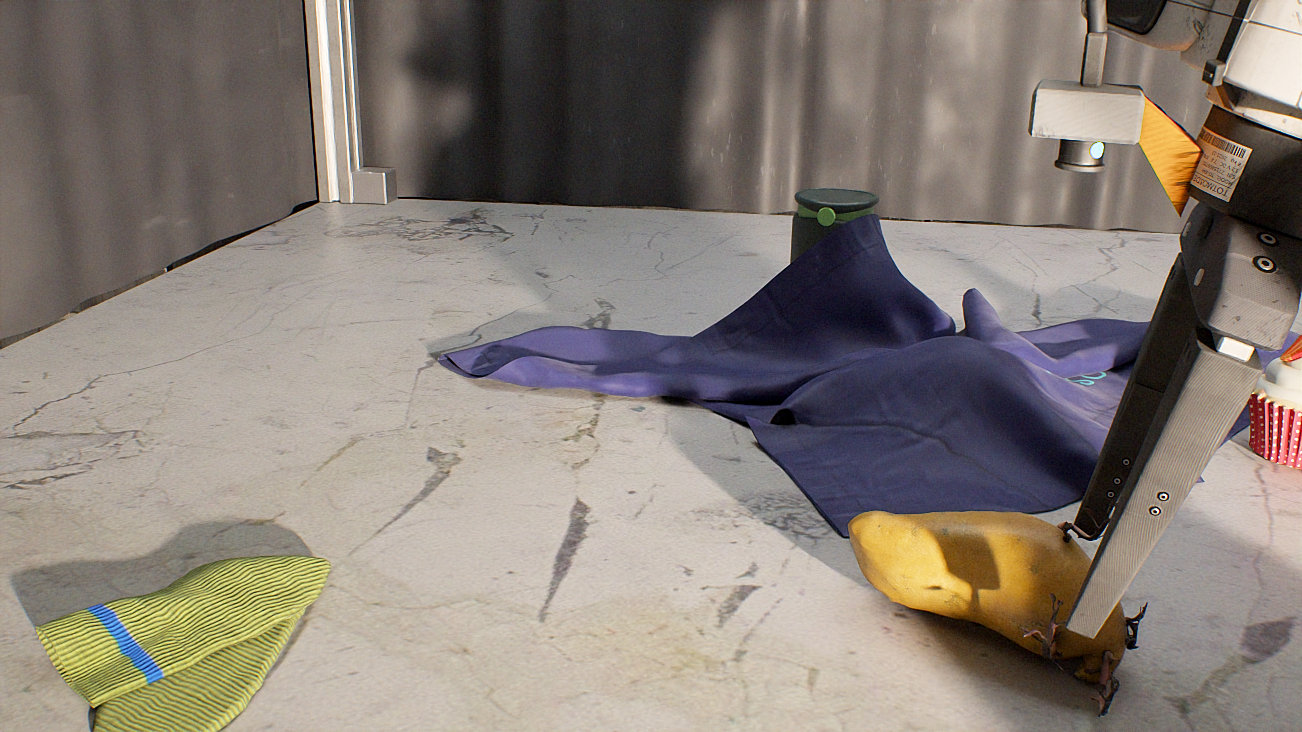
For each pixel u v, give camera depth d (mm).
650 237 1210
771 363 816
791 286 821
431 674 476
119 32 986
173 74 1077
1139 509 394
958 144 1278
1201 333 378
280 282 1034
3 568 551
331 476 654
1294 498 639
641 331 859
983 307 845
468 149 1374
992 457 663
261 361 835
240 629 490
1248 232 375
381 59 1345
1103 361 814
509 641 500
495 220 1279
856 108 1291
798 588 544
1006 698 464
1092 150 410
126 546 574
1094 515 496
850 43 1266
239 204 1204
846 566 564
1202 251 398
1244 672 481
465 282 1039
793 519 611
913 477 652
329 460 675
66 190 942
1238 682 475
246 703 452
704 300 993
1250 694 467
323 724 444
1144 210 1264
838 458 675
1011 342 775
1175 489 385
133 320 924
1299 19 349
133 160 1019
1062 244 1203
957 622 517
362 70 1359
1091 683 474
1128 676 479
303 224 1253
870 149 1307
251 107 1206
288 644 495
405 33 1339
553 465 672
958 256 1149
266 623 494
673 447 698
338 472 659
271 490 636
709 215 1315
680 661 487
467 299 989
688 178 1334
